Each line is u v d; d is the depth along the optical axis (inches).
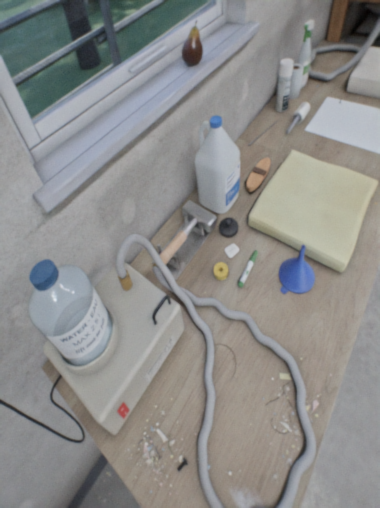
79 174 27.00
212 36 43.67
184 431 27.20
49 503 44.39
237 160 40.41
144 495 24.72
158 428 27.60
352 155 47.88
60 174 26.91
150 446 26.72
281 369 29.45
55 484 44.03
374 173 44.74
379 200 41.35
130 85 35.13
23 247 26.79
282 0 52.90
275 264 37.04
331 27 77.95
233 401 28.22
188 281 37.09
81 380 25.95
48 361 32.91
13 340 29.24
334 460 51.96
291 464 24.71
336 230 36.69
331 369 28.89
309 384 28.32
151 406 28.83
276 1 51.16
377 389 57.78
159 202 42.18
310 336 31.08
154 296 30.26
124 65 33.74
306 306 33.16
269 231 39.17
